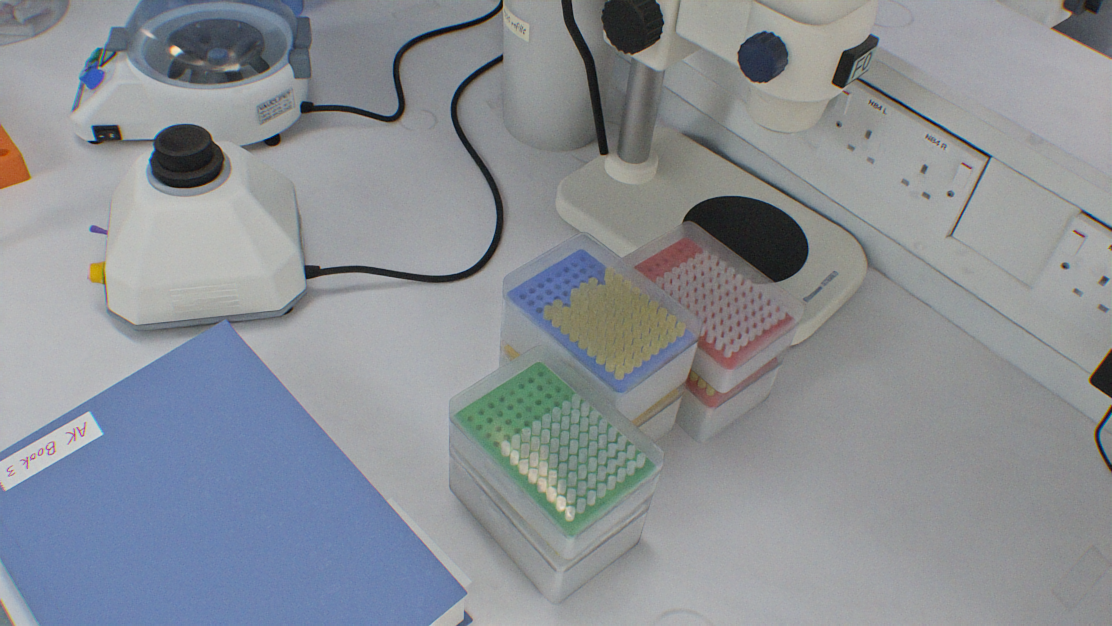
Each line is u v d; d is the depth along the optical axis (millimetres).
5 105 992
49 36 1082
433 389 797
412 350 823
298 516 658
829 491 766
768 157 995
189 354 742
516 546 683
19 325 800
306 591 625
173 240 759
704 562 712
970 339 899
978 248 856
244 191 774
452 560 693
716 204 945
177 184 758
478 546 703
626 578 697
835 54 725
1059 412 848
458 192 969
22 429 732
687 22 795
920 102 834
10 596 644
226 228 767
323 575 632
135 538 647
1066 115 759
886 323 902
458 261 902
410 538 649
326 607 619
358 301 855
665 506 742
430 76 1103
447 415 780
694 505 745
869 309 913
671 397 753
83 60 1058
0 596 643
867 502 763
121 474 677
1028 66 805
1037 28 852
